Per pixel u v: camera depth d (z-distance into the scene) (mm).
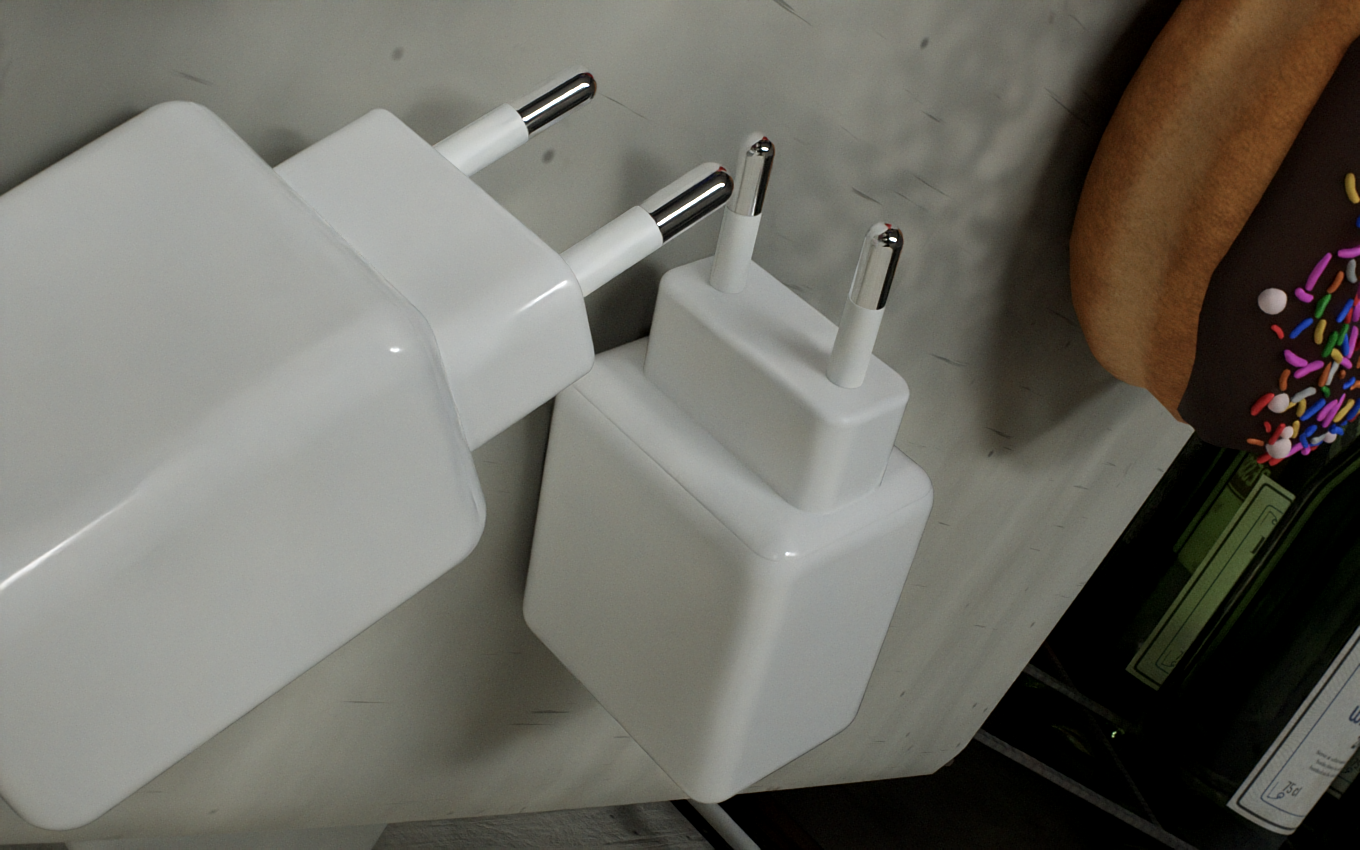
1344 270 219
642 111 176
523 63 160
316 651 124
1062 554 344
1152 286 232
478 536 130
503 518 203
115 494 104
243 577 113
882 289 162
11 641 102
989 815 546
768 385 170
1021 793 585
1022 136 232
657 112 178
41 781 111
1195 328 232
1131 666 640
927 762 367
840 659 191
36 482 105
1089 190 238
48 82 127
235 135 129
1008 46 216
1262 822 545
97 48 128
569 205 177
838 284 222
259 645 119
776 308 179
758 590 170
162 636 111
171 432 107
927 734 353
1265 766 539
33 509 104
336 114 149
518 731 236
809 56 189
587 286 131
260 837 244
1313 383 237
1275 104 210
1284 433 245
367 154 134
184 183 123
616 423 182
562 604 201
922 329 245
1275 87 210
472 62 156
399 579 126
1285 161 211
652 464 179
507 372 125
